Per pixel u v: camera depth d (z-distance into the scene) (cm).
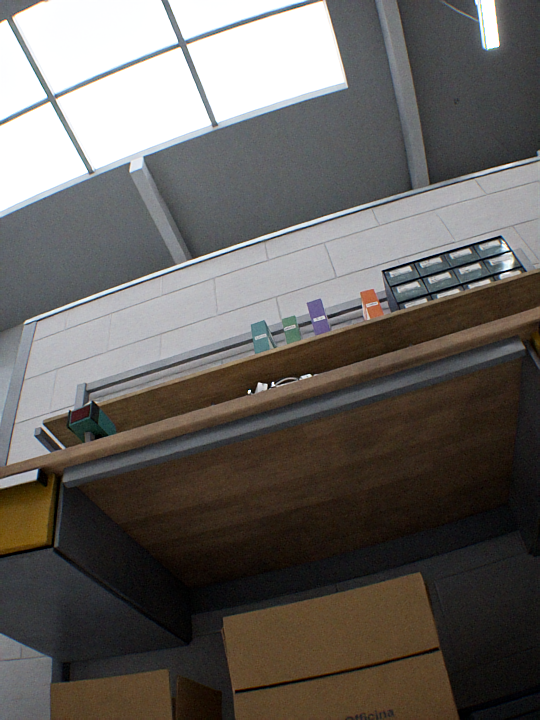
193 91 401.3
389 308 194.9
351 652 82.9
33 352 255.0
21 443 217.3
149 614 122.5
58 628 123.2
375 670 80.5
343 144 432.3
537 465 103.7
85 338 248.7
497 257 174.1
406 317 163.3
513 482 126.8
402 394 100.3
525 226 210.6
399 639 82.2
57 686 93.2
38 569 99.5
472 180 240.1
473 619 126.9
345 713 77.1
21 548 96.1
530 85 402.4
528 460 109.4
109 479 108.8
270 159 435.8
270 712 80.1
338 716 77.1
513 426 112.5
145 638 131.9
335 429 105.2
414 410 104.1
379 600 86.6
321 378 97.2
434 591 135.0
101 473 101.1
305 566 145.5
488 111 418.6
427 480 123.1
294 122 415.0
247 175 443.8
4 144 408.0
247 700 82.3
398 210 240.7
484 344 93.4
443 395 102.0
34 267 479.6
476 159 450.7
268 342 175.7
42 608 113.6
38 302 507.3
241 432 97.4
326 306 214.8
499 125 428.2
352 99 405.1
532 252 200.7
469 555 138.1
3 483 102.9
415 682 77.4
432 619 82.6
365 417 103.7
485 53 382.1
